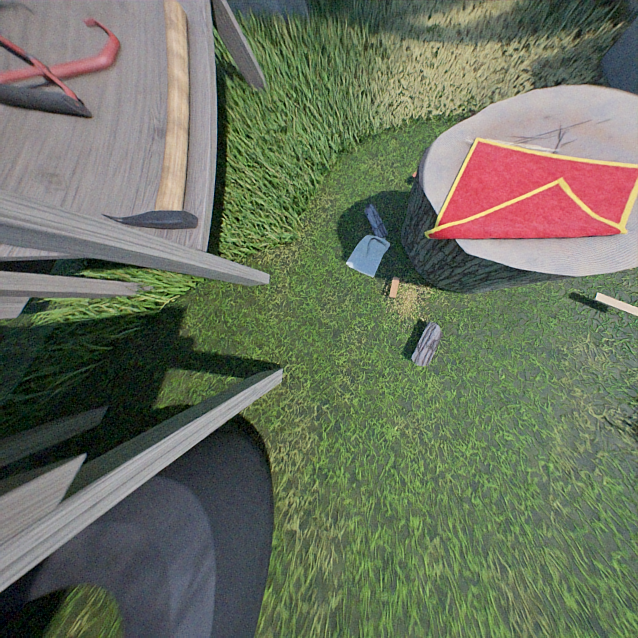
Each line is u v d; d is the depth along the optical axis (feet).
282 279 2.379
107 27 2.019
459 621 1.668
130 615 1.250
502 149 1.382
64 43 1.949
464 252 1.204
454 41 3.315
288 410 1.979
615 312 2.208
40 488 0.772
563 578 1.721
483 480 1.824
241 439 1.717
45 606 1.795
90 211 1.555
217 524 1.357
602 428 1.936
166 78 1.916
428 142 2.966
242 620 1.392
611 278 2.310
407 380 2.026
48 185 1.606
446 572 1.709
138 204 1.576
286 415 1.969
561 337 2.137
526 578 1.713
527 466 1.853
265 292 2.334
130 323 2.271
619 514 1.808
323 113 3.163
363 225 2.582
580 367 2.061
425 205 1.378
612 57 2.916
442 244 1.384
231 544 1.370
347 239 2.525
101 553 1.302
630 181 1.270
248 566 1.429
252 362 2.114
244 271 1.883
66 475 0.804
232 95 3.052
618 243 1.177
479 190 1.297
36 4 2.027
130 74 1.908
